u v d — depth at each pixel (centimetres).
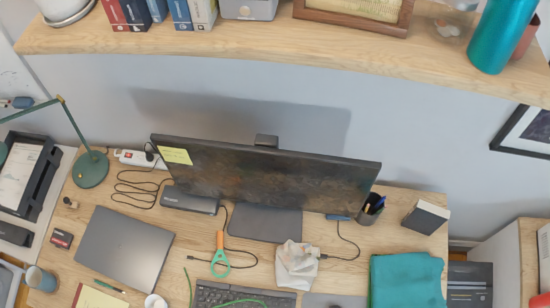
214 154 84.7
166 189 118.2
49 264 108.1
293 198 98.9
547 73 48.8
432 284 96.6
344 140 105.4
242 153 81.8
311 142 109.6
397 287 97.8
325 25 54.6
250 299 99.8
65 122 127.3
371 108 90.2
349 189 88.2
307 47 52.1
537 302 96.8
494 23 41.3
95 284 104.7
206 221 115.0
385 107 88.7
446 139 94.6
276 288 103.1
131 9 51.9
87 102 111.7
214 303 100.0
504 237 132.0
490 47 44.4
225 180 96.5
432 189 121.7
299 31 54.1
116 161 128.1
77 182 122.4
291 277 101.8
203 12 51.4
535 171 97.8
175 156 89.3
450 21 55.1
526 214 126.4
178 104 104.3
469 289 124.7
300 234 109.9
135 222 113.4
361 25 52.9
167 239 110.2
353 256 106.6
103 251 108.5
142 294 103.2
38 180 120.8
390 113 90.4
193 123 112.1
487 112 80.7
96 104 111.9
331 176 83.9
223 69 87.7
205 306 99.9
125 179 124.1
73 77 100.2
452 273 129.1
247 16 54.9
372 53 51.1
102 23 59.1
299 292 102.1
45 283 97.0
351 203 95.4
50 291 101.0
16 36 85.3
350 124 98.0
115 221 113.8
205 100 100.4
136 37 55.9
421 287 96.7
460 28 54.2
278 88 90.5
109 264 106.2
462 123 87.0
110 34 57.1
